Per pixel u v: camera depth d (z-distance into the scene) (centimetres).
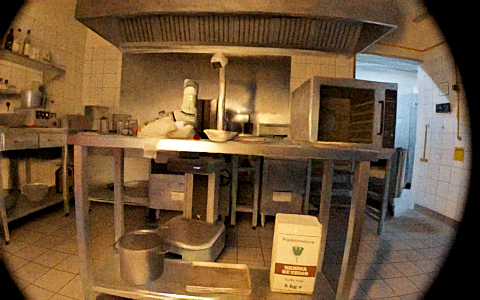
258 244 181.1
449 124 222.4
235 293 91.5
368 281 129.1
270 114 283.2
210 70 284.4
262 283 101.3
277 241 93.5
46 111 198.1
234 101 285.0
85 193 86.8
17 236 152.2
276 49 269.5
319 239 90.6
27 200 184.9
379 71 476.2
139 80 291.1
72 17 257.6
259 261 155.2
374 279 130.7
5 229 134.9
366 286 124.1
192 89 115.7
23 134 151.5
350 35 248.6
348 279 80.2
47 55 208.6
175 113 105.2
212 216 156.7
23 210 160.6
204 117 155.5
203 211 158.8
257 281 102.8
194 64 285.1
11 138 140.5
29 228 170.1
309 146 80.7
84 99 298.2
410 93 402.8
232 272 106.2
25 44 177.1
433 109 250.3
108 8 188.2
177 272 106.7
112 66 292.6
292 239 92.2
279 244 93.3
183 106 105.1
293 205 205.2
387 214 261.6
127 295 88.8
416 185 277.4
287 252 92.6
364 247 176.3
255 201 208.8
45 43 221.2
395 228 215.6
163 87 289.7
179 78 287.6
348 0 174.4
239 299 89.7
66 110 269.1
